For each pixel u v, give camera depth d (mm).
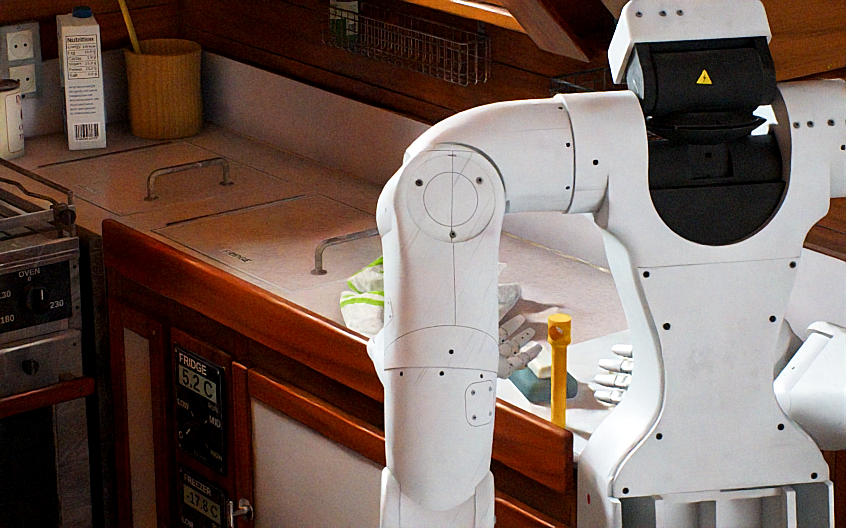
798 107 1894
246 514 2932
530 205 1876
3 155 3511
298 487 2826
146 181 3400
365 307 2740
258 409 2868
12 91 3493
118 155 3539
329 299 2881
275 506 2882
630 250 1884
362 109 3366
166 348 3040
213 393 2948
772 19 2345
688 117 1884
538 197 1867
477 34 3121
